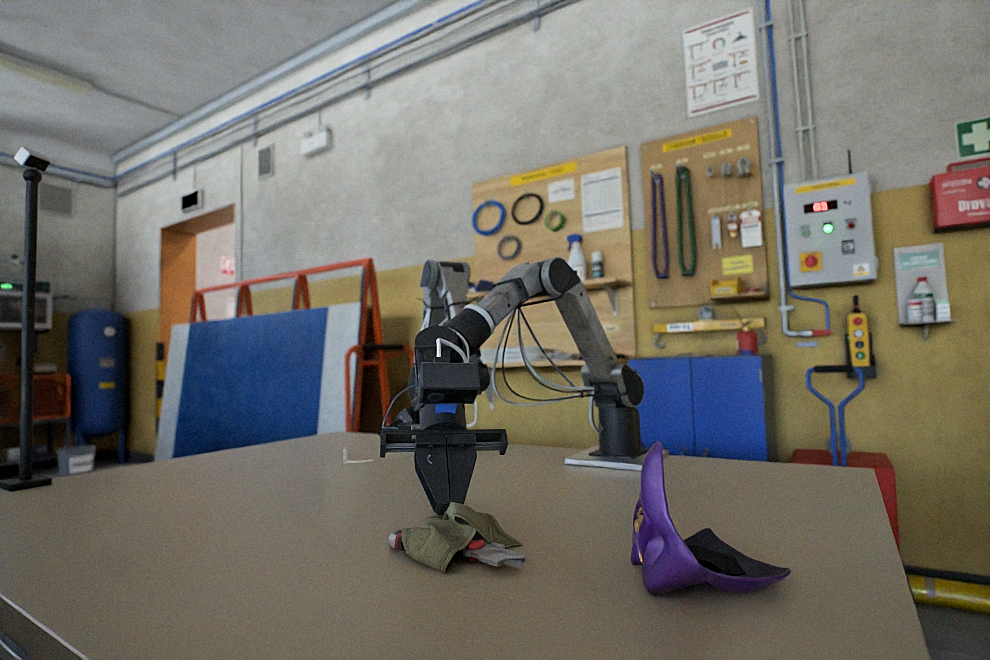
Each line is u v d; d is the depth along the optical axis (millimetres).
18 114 4621
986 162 1849
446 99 3208
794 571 473
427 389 582
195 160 4721
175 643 382
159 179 5119
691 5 2431
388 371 3391
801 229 2052
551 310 2755
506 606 427
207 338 3574
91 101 4458
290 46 3805
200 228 5182
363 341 2784
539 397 2794
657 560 430
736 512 654
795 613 397
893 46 2008
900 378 1966
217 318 5756
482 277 2999
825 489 743
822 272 2009
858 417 2033
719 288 2156
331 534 621
